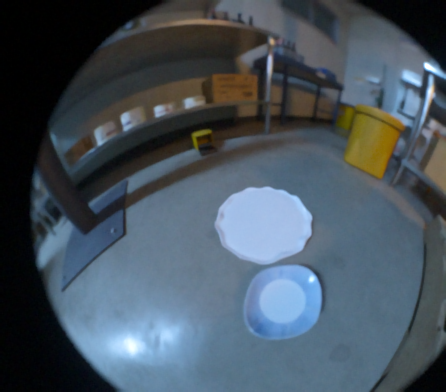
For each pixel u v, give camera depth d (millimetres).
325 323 182
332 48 987
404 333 100
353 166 682
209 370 111
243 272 266
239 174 538
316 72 920
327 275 257
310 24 547
